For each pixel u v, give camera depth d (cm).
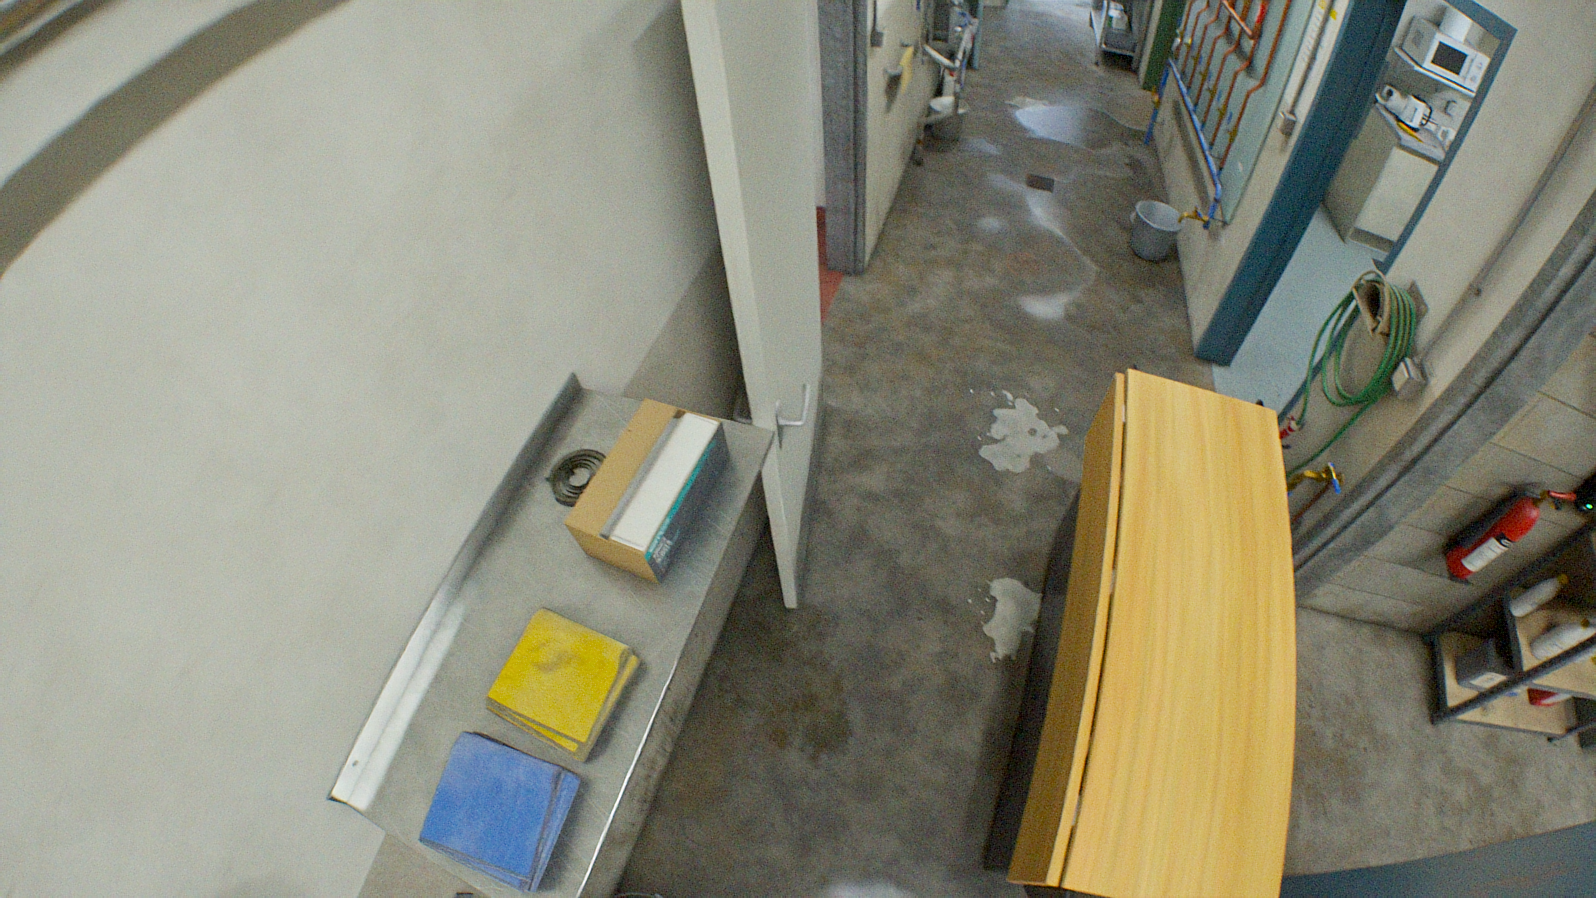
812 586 235.4
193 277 41.2
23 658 29.4
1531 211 72.7
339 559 64.7
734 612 231.7
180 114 35.1
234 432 48.9
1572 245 62.1
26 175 24.5
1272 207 210.7
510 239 81.2
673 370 142.2
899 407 280.7
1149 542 134.1
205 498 46.8
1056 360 290.5
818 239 356.0
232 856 50.5
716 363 166.0
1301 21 173.7
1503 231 82.2
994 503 249.1
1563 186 62.7
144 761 40.8
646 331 125.8
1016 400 278.2
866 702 208.8
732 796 193.7
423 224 65.9
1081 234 347.2
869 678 213.6
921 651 217.5
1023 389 281.6
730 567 221.6
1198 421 152.2
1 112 21.0
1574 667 122.8
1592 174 54.7
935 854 177.7
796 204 154.4
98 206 31.0
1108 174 386.6
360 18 48.1
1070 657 139.9
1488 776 150.3
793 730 205.2
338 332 58.6
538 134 79.9
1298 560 162.1
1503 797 143.4
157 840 41.2
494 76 68.5
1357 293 129.5
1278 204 208.4
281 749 58.2
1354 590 187.4
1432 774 158.6
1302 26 173.3
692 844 185.2
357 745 70.0
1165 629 122.0
